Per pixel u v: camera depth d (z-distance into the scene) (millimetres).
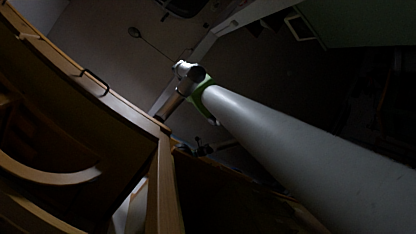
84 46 1826
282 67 2559
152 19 2004
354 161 151
